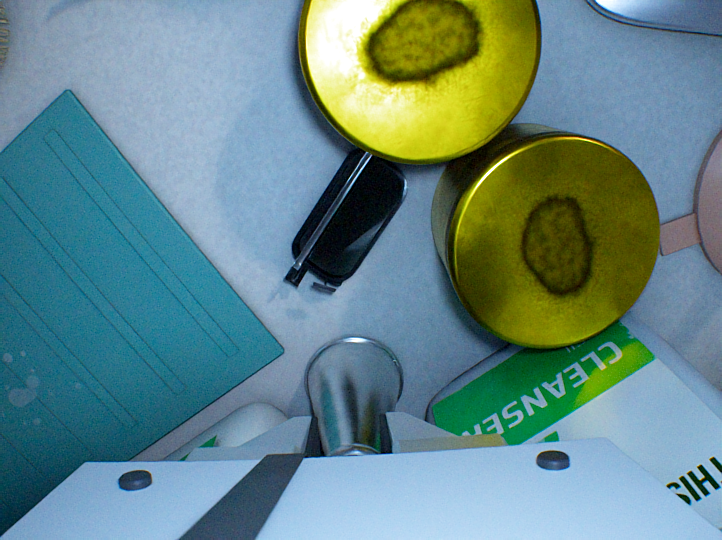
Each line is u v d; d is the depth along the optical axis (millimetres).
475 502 93
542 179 185
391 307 251
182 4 213
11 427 263
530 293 197
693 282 251
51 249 236
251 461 115
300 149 231
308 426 166
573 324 200
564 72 223
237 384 257
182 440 270
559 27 218
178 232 236
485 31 171
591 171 184
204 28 216
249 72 221
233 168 232
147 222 234
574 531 81
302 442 148
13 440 266
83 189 230
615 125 229
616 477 97
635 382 177
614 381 184
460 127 180
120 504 96
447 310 252
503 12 169
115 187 230
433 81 175
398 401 265
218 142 229
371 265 246
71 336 249
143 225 235
